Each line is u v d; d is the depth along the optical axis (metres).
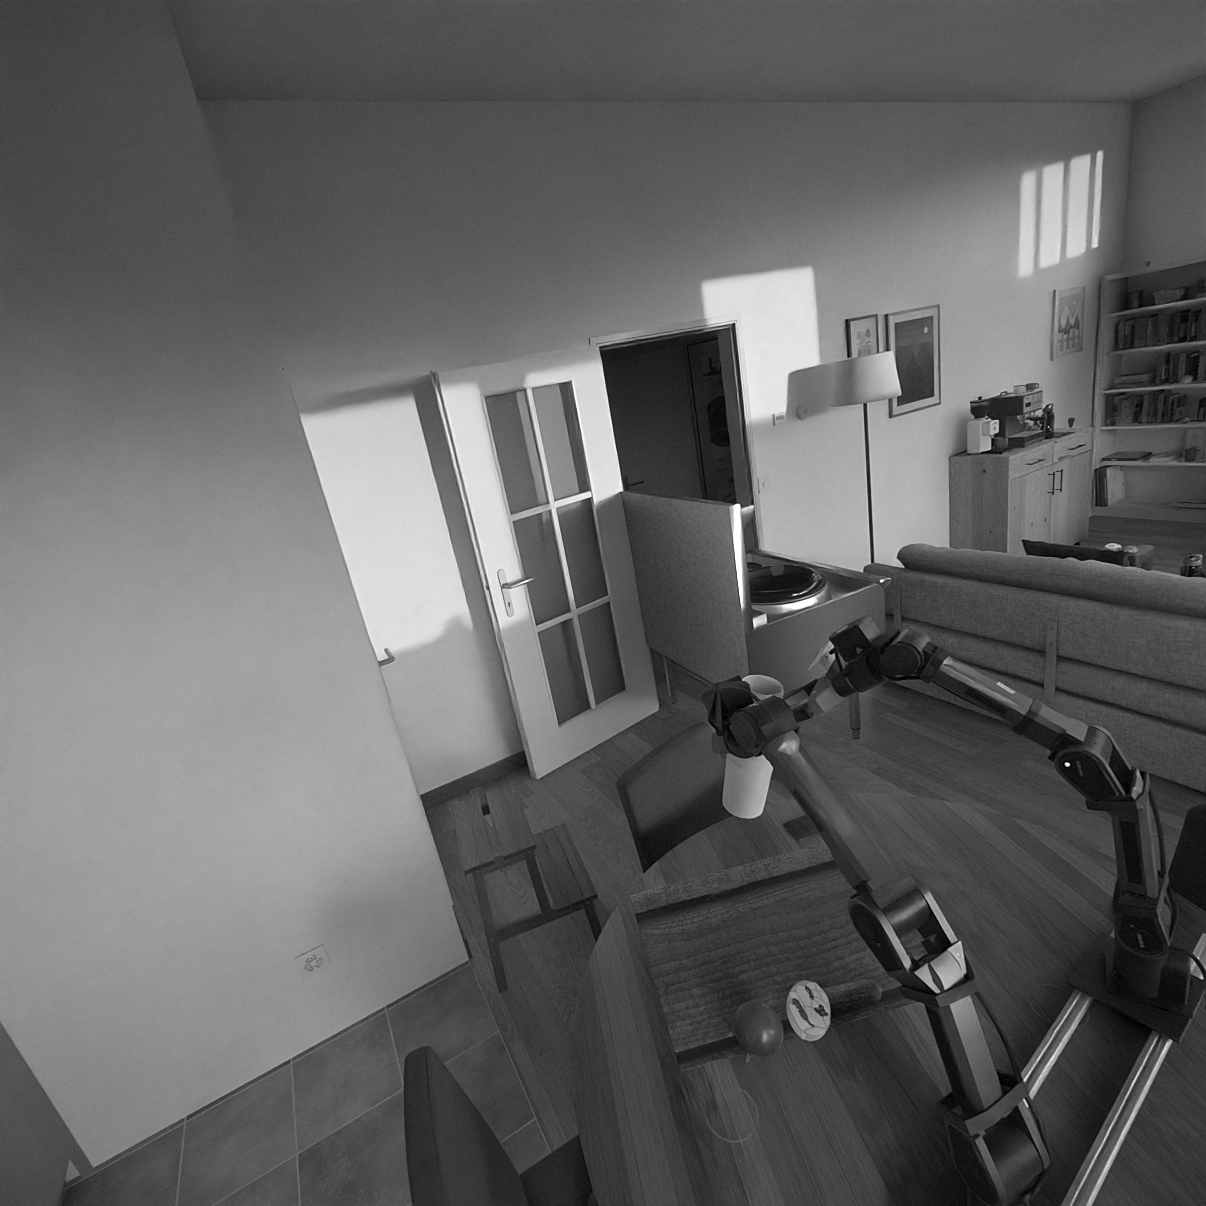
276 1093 1.949
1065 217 4.624
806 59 2.934
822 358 3.844
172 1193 1.734
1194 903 1.226
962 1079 0.719
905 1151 0.883
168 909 1.797
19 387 1.439
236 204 2.399
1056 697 2.687
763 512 3.870
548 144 2.873
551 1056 1.895
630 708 3.592
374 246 2.636
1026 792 2.549
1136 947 0.954
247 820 1.847
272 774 1.854
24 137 1.364
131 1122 1.865
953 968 0.724
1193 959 0.953
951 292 4.239
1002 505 4.318
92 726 1.629
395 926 2.130
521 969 2.207
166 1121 1.911
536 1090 1.810
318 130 2.470
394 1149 1.733
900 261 3.978
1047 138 4.371
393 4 1.983
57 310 1.442
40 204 1.396
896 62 3.166
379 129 2.562
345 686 1.900
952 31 2.946
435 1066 1.051
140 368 1.531
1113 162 4.753
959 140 4.005
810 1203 0.849
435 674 3.120
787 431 3.832
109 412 1.520
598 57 2.547
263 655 1.780
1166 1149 0.832
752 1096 0.985
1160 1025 0.947
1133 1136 0.851
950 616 3.017
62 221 1.417
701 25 2.462
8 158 1.359
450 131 2.681
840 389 3.570
